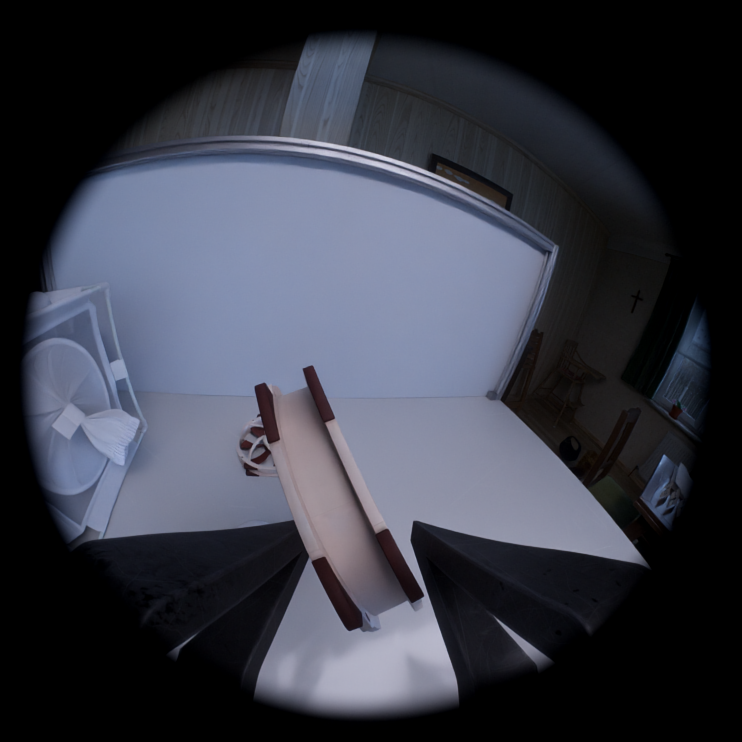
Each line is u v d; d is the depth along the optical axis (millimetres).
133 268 320
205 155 261
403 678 128
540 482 451
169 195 278
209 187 301
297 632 169
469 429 611
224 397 535
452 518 360
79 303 171
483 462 500
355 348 571
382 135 1039
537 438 616
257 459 394
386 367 624
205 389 516
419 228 453
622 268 1608
